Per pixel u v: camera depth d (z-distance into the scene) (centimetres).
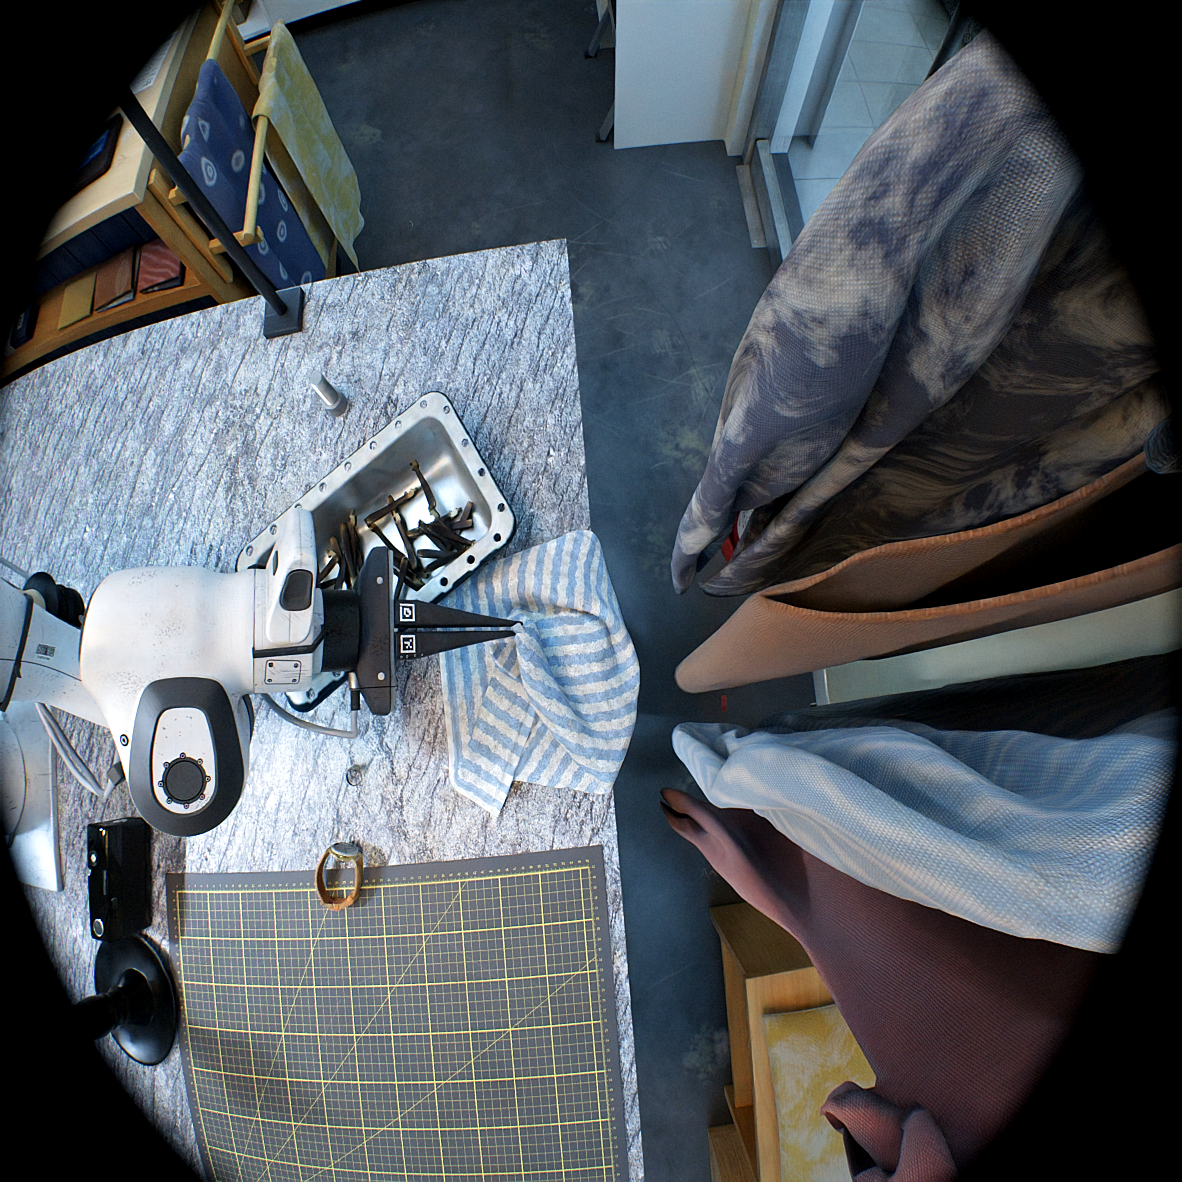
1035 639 68.6
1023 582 44.2
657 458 161.6
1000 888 11.8
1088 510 24.8
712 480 31.2
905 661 103.6
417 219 177.8
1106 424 33.9
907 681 103.3
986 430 32.6
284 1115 59.9
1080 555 35.6
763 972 101.6
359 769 66.2
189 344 77.2
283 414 74.6
